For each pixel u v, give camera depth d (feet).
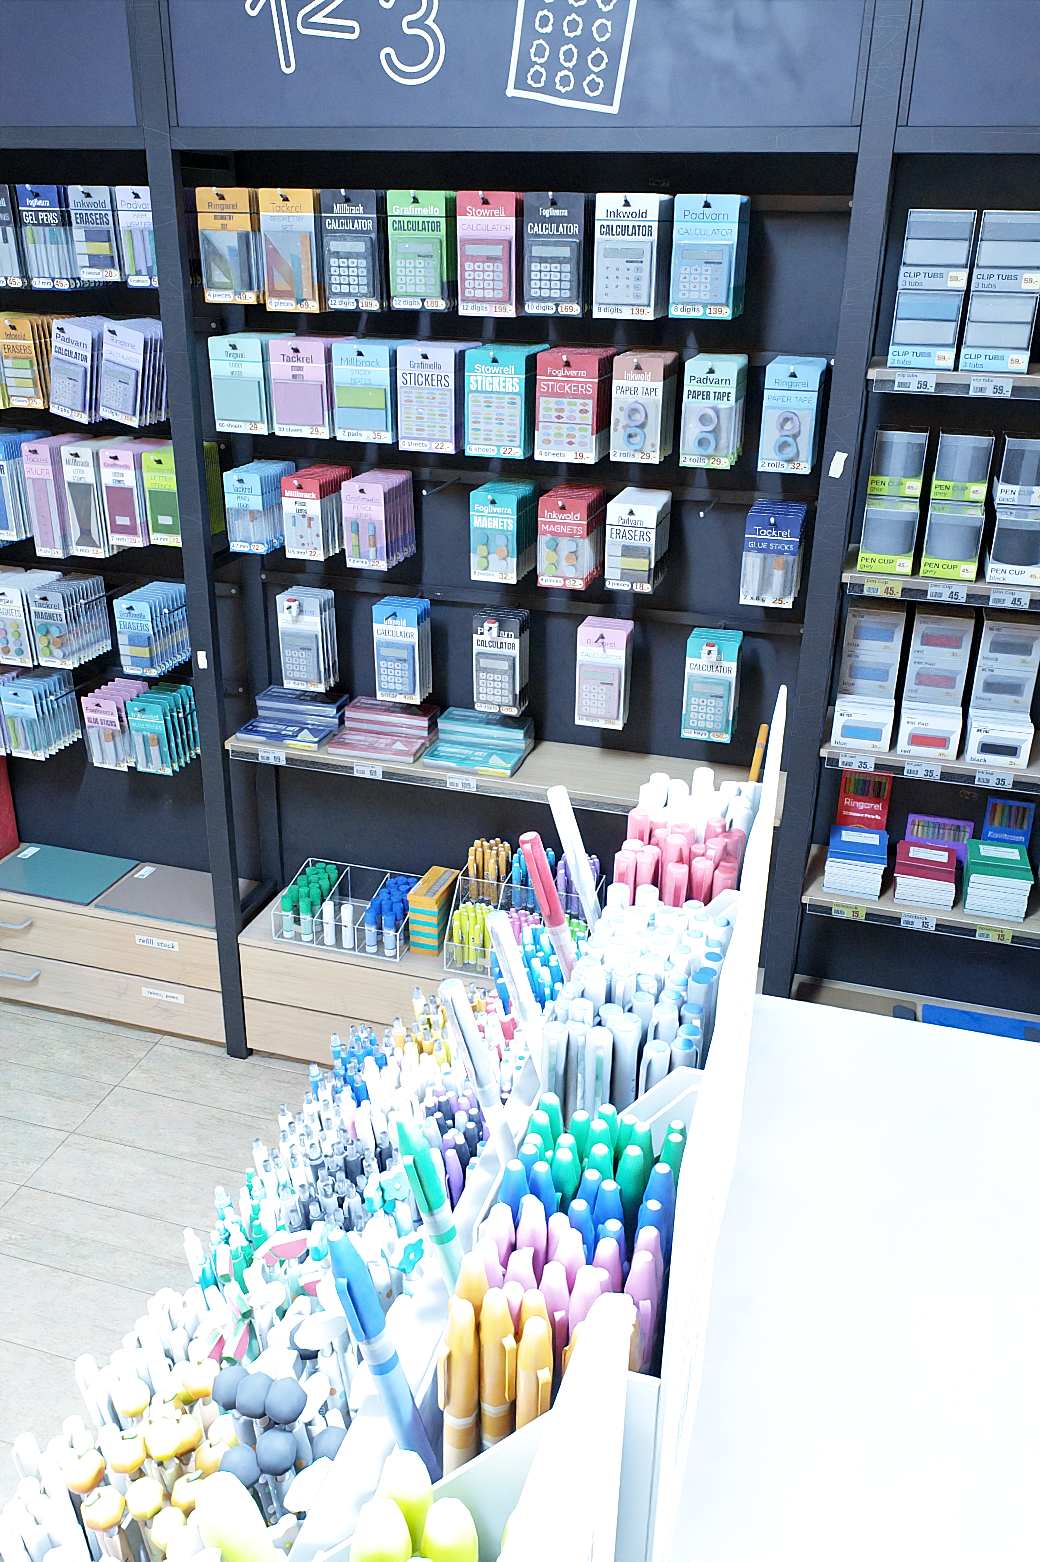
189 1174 8.489
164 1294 2.666
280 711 8.810
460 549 8.381
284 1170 3.109
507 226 6.900
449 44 6.513
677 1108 1.565
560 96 6.454
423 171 7.531
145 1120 8.986
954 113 5.990
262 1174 3.092
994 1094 2.329
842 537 6.865
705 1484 1.600
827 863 7.763
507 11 6.376
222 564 8.370
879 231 6.252
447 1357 1.273
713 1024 1.819
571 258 6.817
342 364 7.441
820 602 7.034
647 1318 1.326
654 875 2.118
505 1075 2.781
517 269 7.049
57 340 7.935
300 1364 2.057
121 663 9.523
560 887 8.679
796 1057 2.422
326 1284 2.174
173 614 8.862
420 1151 1.547
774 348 7.340
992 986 8.472
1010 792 7.934
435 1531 1.122
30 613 8.915
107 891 9.774
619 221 6.714
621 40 6.278
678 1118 1.571
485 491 7.542
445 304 7.158
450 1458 1.328
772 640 8.004
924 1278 1.919
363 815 9.414
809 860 8.219
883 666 7.528
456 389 7.394
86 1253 7.832
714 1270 1.926
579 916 8.785
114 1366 2.502
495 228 6.925
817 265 7.108
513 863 8.847
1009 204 6.729
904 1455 1.643
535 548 8.020
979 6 5.804
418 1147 1.546
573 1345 1.241
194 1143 8.772
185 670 9.380
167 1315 2.620
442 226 6.977
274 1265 2.528
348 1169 2.834
